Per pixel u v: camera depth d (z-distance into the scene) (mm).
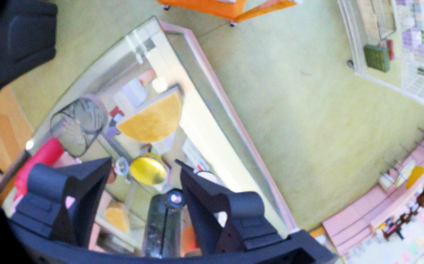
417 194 1686
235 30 1115
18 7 327
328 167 1851
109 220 382
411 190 1733
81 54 962
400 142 2084
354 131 1696
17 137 1021
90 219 64
